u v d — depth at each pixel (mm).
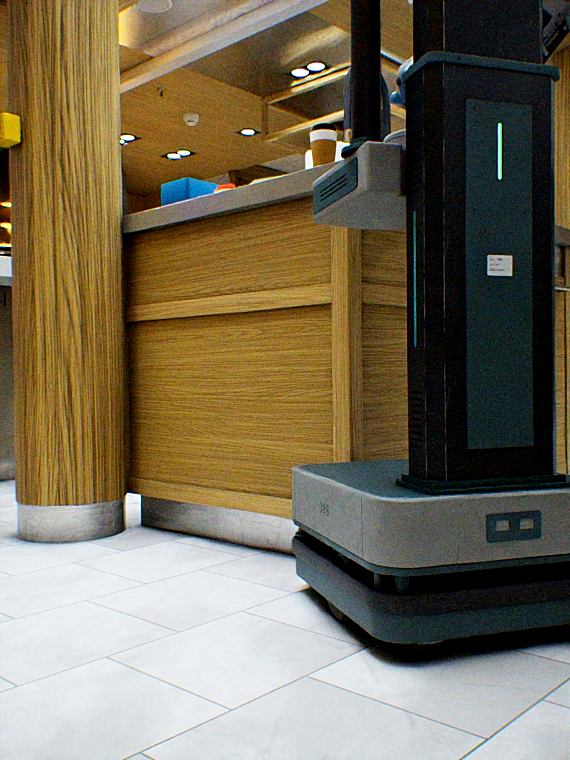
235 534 2017
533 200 1251
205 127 6344
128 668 1176
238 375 1947
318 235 1755
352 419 1692
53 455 2063
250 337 1914
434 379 1210
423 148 1213
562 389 2509
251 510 1908
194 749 920
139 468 2241
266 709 1026
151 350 2192
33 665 1195
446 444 1204
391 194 1284
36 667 1187
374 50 1305
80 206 2076
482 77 1219
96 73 2106
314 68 5193
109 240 2140
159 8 4286
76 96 2070
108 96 2143
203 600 1520
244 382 1932
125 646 1272
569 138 4901
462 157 1209
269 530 1931
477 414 1219
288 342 1825
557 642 1267
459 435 1211
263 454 1890
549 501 1226
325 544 1424
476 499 1184
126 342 2263
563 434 2514
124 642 1291
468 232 1211
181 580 1670
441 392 1205
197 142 6744
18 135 2061
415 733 954
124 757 903
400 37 4716
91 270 2093
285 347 1833
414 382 1252
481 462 1224
